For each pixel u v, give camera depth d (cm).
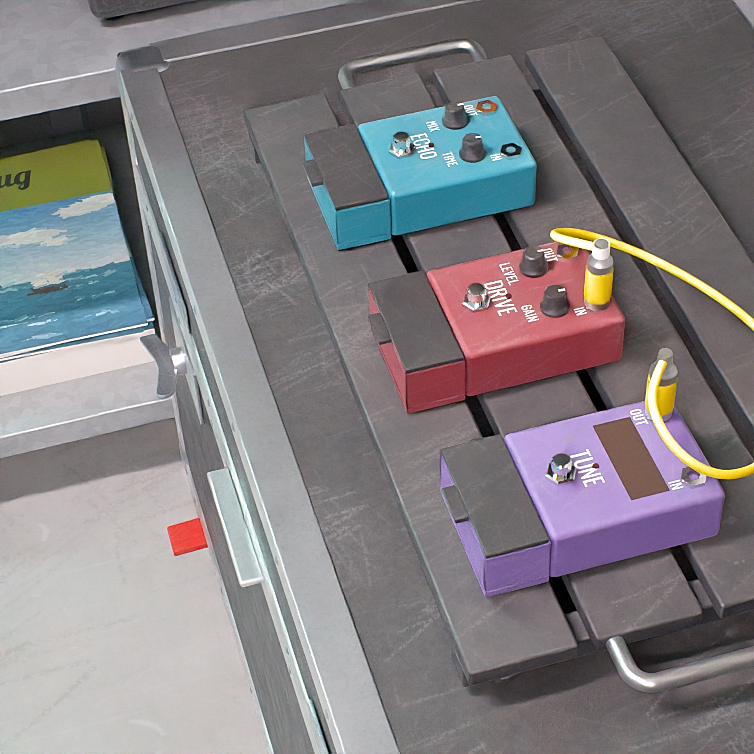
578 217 114.7
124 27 151.1
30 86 145.9
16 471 185.8
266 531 104.2
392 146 113.4
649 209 115.0
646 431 96.2
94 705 165.2
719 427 101.6
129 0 149.0
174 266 127.9
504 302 103.5
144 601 173.4
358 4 138.3
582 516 92.2
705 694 93.3
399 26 136.4
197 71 133.2
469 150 112.1
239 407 108.6
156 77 132.6
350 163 113.1
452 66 132.6
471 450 95.7
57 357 175.4
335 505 103.2
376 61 127.7
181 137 127.5
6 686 167.0
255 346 112.3
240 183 123.9
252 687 147.4
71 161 193.8
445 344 101.4
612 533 92.5
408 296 104.3
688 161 123.9
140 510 181.5
